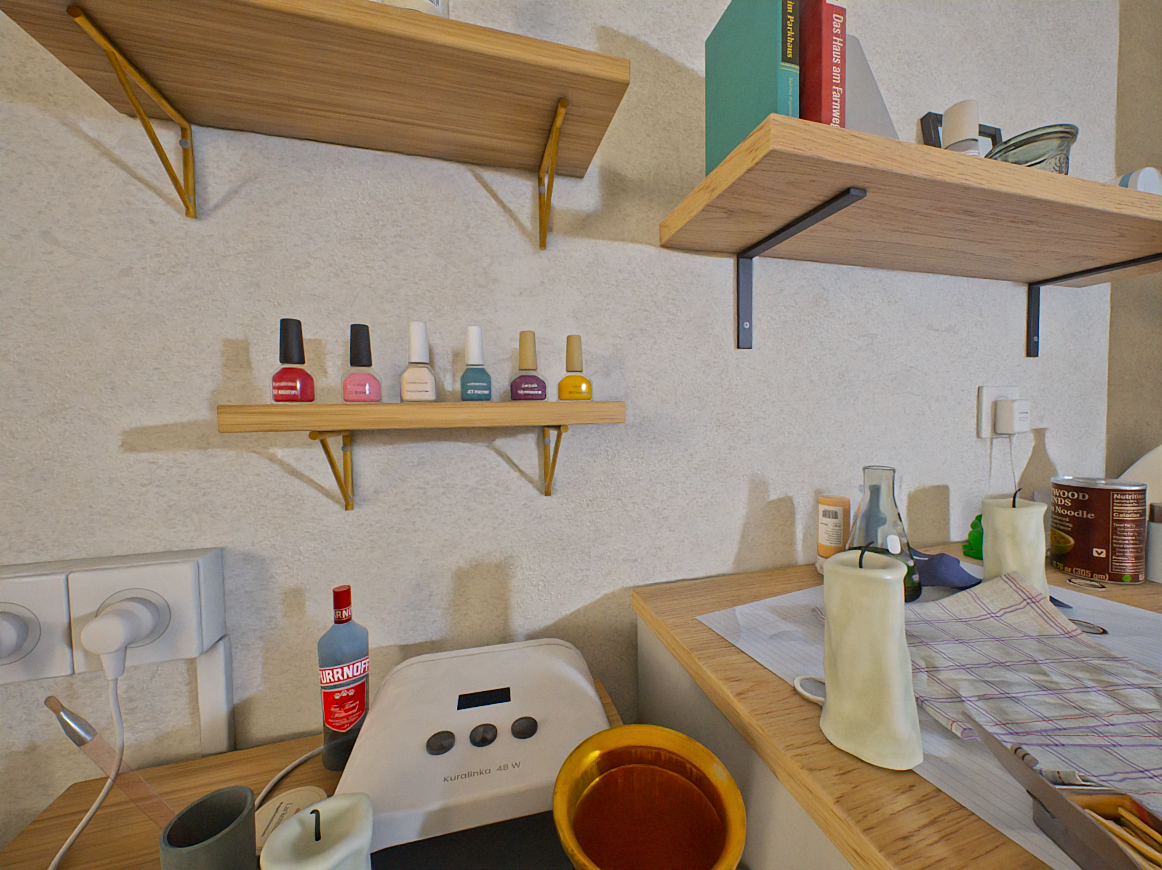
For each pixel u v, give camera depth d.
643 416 0.523
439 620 0.465
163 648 0.360
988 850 0.201
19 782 0.372
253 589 0.416
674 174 0.524
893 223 0.465
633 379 0.518
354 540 0.439
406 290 0.445
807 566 0.564
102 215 0.375
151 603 0.354
